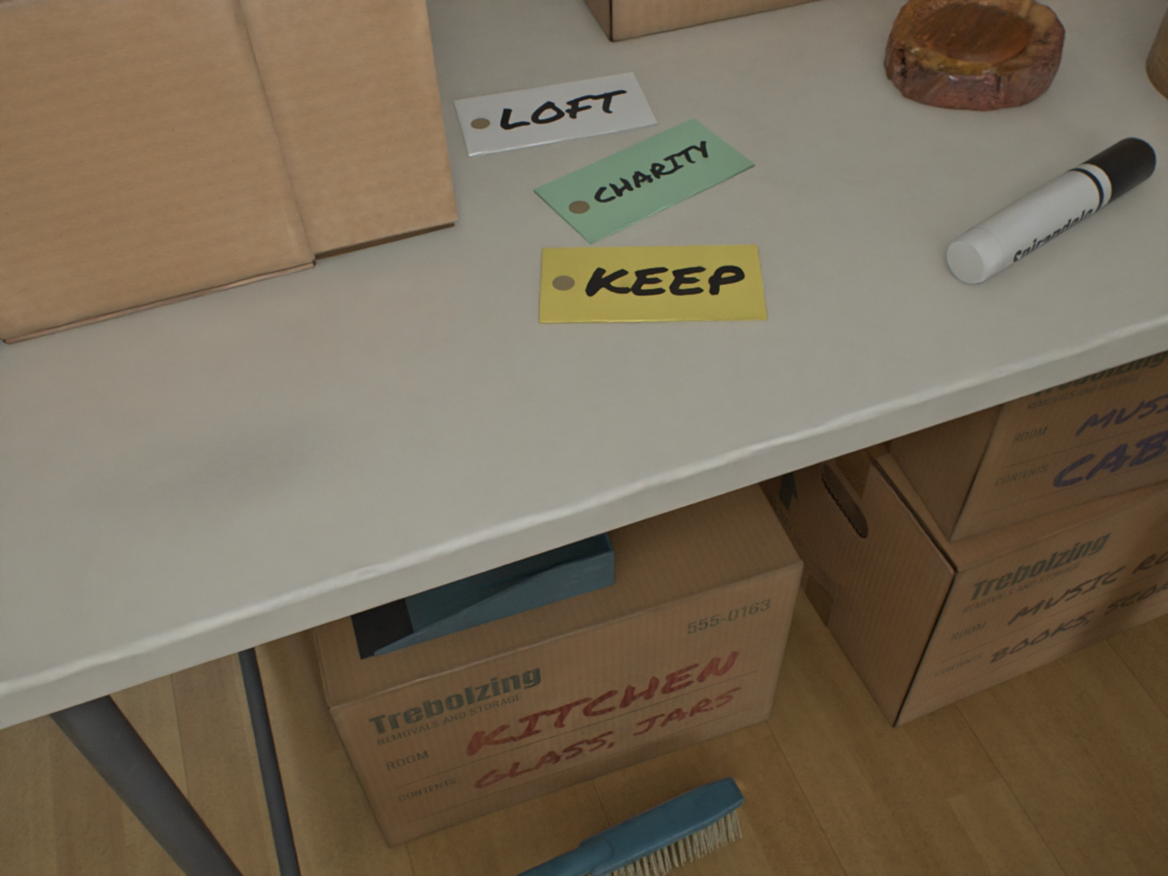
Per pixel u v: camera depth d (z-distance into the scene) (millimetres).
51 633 418
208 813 1131
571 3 697
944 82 603
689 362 498
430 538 440
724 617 977
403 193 525
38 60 426
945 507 945
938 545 1016
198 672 1233
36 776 1162
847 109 618
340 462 466
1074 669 1208
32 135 446
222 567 434
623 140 605
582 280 532
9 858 1109
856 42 660
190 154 475
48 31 420
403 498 453
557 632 913
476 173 590
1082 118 606
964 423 879
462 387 492
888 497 1012
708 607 954
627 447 467
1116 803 1114
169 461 469
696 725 1126
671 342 506
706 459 462
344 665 899
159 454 472
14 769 1168
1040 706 1181
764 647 1046
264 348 511
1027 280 526
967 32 620
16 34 416
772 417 476
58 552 441
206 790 1147
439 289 533
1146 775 1132
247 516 450
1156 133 595
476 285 534
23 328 507
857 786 1131
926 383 486
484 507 449
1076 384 831
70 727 484
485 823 1116
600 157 596
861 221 557
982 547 955
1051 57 600
